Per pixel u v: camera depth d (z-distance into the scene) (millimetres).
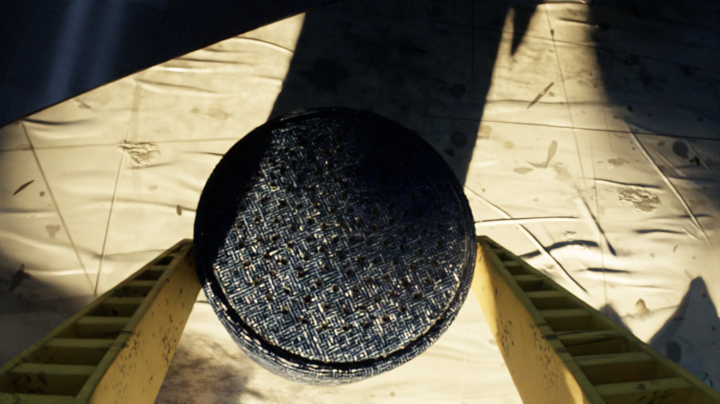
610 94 250
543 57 251
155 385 117
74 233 185
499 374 190
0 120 88
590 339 105
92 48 95
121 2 97
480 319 197
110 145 200
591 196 226
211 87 217
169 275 131
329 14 241
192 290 152
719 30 284
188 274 148
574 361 96
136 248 187
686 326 209
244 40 228
